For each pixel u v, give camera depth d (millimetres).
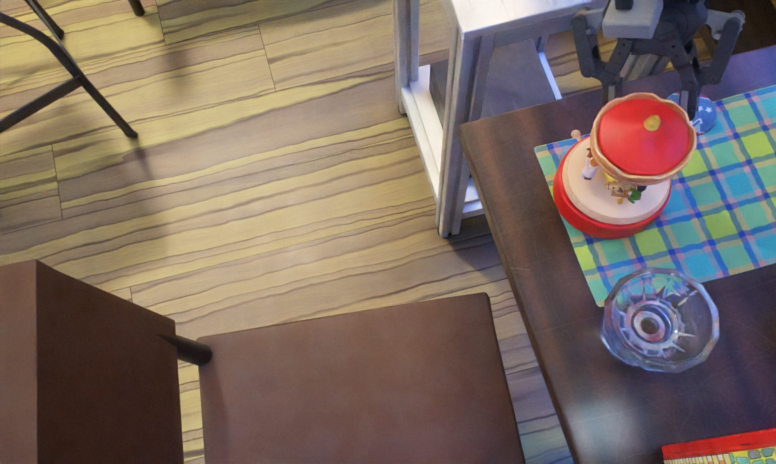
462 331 1038
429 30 1742
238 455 994
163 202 1621
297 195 1615
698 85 647
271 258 1569
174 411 895
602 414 719
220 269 1565
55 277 702
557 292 761
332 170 1632
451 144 1116
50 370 660
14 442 621
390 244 1569
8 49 1767
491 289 1528
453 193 1318
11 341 650
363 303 1529
